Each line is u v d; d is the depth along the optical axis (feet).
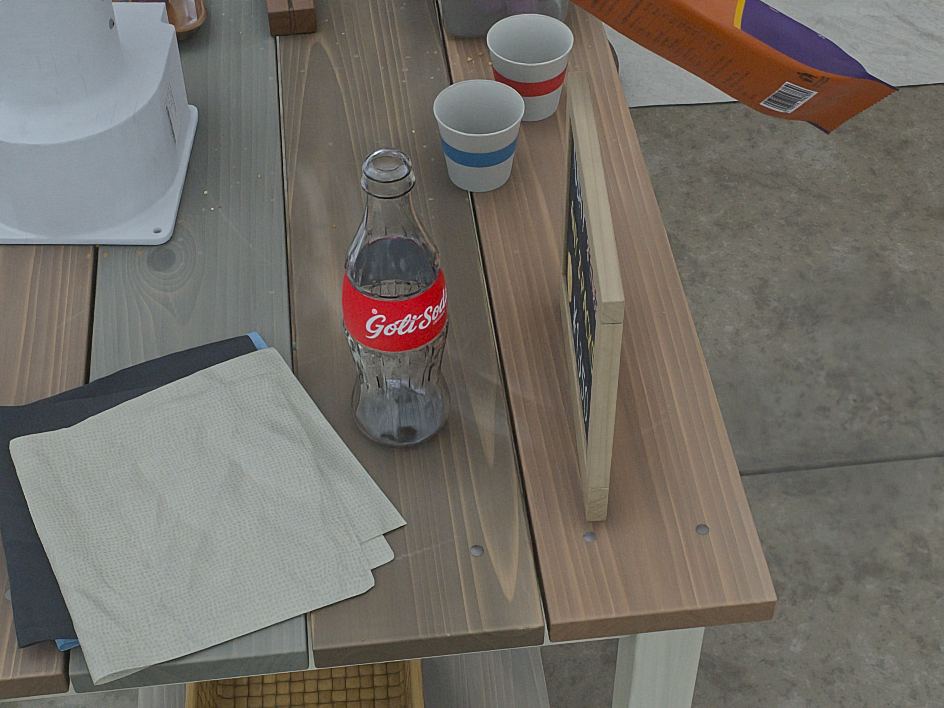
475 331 2.881
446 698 4.075
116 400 2.713
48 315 2.916
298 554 2.494
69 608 2.398
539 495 2.613
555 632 2.458
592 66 3.441
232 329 2.888
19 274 2.994
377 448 2.688
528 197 3.139
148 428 2.662
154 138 3.013
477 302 2.933
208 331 2.885
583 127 2.458
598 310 2.244
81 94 2.905
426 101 3.360
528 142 3.260
